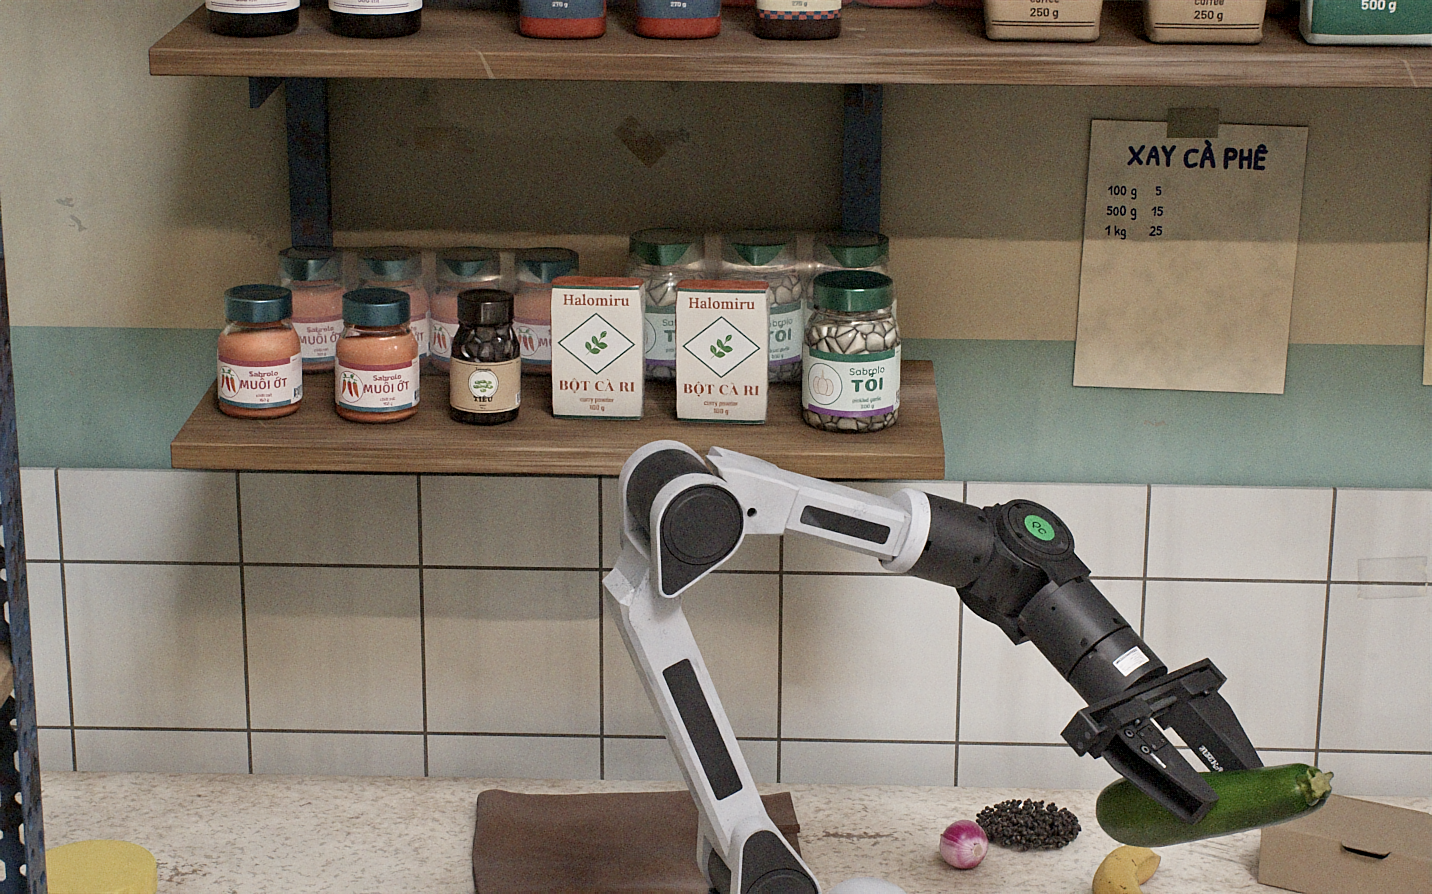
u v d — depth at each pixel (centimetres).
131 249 238.9
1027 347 238.4
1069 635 198.3
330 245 236.2
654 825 239.5
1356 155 232.6
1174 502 240.6
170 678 248.9
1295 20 218.2
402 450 214.2
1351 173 233.1
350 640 247.2
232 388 219.4
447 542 244.2
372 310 216.7
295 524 244.2
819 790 248.2
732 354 217.8
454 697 248.4
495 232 237.2
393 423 219.5
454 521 243.6
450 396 219.8
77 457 244.5
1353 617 243.1
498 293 219.2
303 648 247.6
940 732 247.6
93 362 241.9
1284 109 231.7
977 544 199.4
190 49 205.9
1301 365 238.0
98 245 238.9
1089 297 236.7
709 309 216.9
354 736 249.8
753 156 234.5
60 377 242.4
